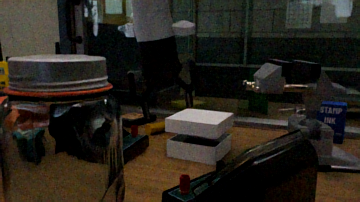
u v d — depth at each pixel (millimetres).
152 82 636
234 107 937
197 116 533
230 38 3092
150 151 557
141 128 703
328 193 408
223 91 3214
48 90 222
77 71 228
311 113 493
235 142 611
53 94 219
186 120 505
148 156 533
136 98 646
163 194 364
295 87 468
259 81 478
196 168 484
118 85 1195
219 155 515
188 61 652
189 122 502
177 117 525
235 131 686
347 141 623
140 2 573
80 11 852
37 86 221
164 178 448
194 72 651
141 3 574
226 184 291
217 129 487
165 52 603
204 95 3298
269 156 283
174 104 938
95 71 240
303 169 308
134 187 420
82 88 232
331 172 474
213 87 3246
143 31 590
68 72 225
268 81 457
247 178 272
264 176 264
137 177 451
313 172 326
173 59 619
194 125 499
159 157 529
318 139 486
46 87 222
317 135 492
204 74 3257
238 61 3103
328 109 605
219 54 3161
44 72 220
